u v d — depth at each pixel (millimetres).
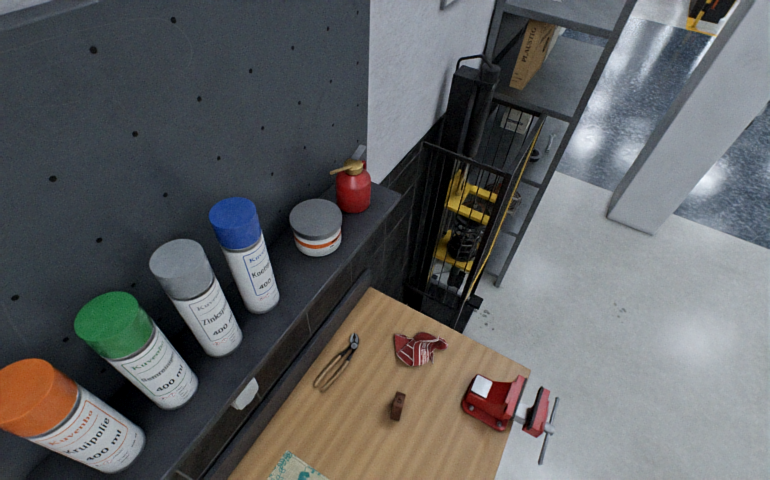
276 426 1275
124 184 494
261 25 580
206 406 621
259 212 764
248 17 554
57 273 467
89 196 462
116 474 555
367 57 877
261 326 717
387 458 1237
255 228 587
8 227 403
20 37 350
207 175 609
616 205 3222
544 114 1590
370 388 1375
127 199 506
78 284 496
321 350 1443
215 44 526
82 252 483
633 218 3222
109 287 537
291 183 820
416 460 1239
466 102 1450
